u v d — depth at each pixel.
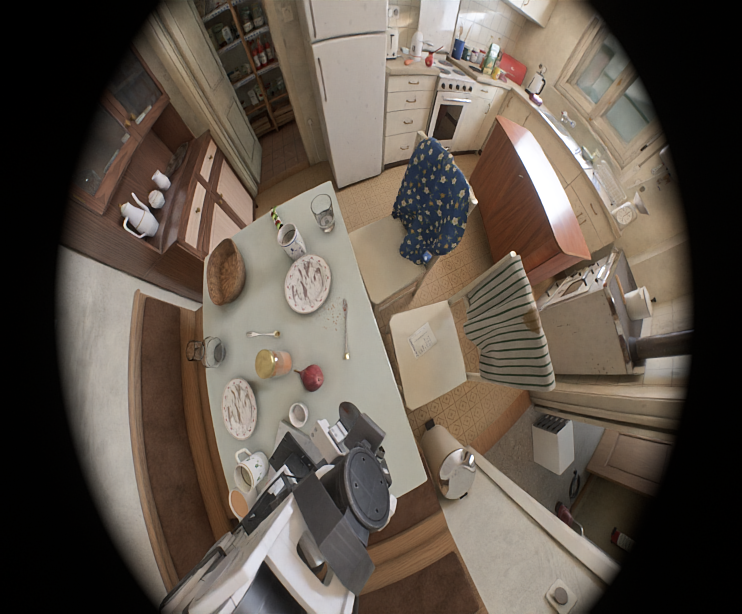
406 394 0.728
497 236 1.108
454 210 0.521
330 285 0.535
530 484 0.918
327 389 0.462
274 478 0.277
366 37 0.574
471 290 0.648
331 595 0.052
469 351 1.220
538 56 0.743
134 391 0.315
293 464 0.354
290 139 1.851
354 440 0.173
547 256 0.690
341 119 0.970
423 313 0.815
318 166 1.675
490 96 1.075
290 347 0.488
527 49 0.794
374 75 0.779
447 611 0.242
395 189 1.582
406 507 0.601
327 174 1.637
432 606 0.273
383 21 0.516
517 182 0.820
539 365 0.352
